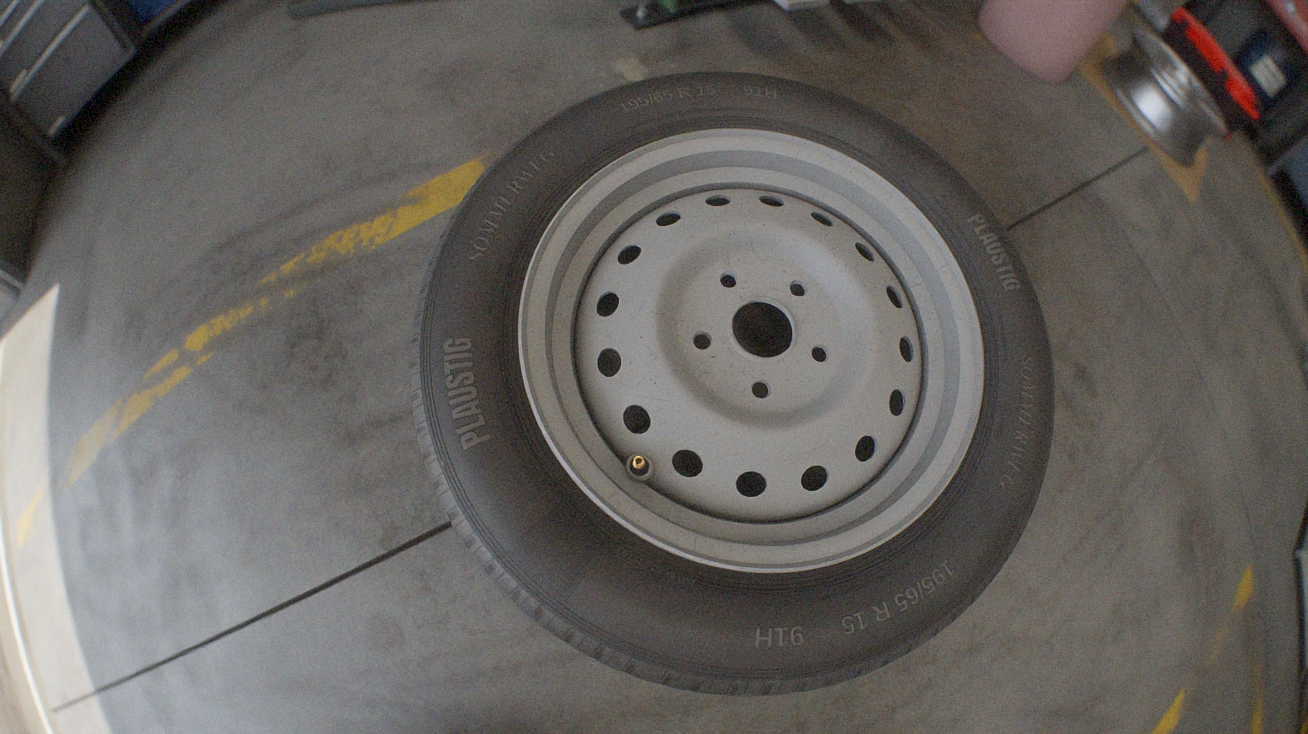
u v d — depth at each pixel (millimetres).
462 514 332
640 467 370
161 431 503
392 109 690
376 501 512
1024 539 538
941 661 490
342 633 460
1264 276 791
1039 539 539
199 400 524
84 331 532
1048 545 537
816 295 452
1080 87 876
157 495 473
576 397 416
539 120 685
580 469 362
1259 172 1036
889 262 482
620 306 424
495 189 408
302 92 709
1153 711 447
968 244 432
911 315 457
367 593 479
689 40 763
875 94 752
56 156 596
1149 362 636
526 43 746
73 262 577
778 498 395
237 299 574
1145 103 822
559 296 437
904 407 423
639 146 454
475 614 484
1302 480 593
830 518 396
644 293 421
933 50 823
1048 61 796
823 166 467
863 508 398
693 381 413
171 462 492
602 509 351
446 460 341
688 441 393
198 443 506
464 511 332
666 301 425
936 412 426
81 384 501
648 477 395
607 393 412
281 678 428
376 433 535
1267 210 938
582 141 432
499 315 386
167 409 514
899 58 797
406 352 567
